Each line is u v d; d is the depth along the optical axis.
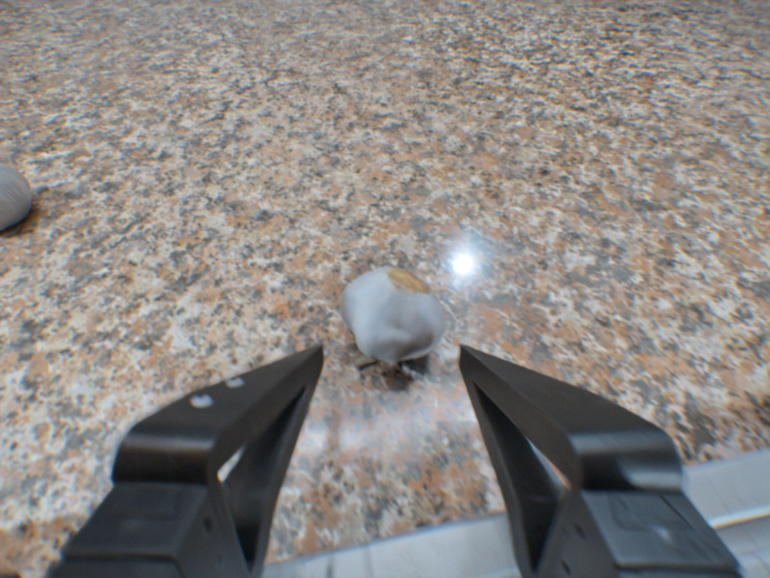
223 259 0.226
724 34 0.422
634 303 0.201
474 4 0.501
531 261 0.220
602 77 0.363
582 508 0.065
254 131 0.315
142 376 0.180
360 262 0.223
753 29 0.429
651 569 0.055
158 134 0.315
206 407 0.081
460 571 0.101
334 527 0.141
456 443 0.159
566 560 0.071
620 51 0.399
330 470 0.153
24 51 0.432
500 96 0.344
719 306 0.198
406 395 0.172
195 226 0.245
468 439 0.160
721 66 0.373
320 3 0.516
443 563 0.102
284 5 0.514
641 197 0.253
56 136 0.317
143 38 0.449
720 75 0.361
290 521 0.143
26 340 0.194
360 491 0.148
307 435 0.162
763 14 0.457
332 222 0.244
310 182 0.271
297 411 0.118
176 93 0.360
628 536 0.059
